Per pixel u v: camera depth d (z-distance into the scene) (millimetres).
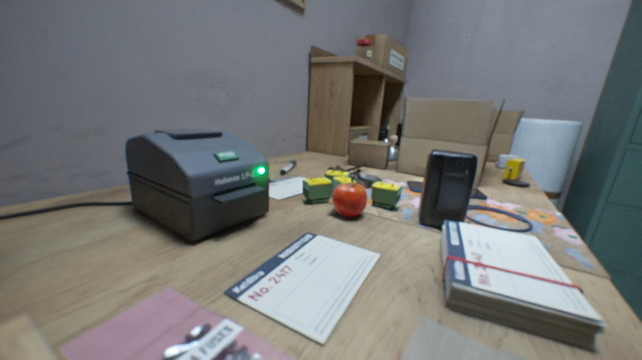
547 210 550
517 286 246
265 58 823
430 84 1940
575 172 1594
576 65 1525
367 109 1270
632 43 1250
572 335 222
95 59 478
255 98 820
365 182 635
